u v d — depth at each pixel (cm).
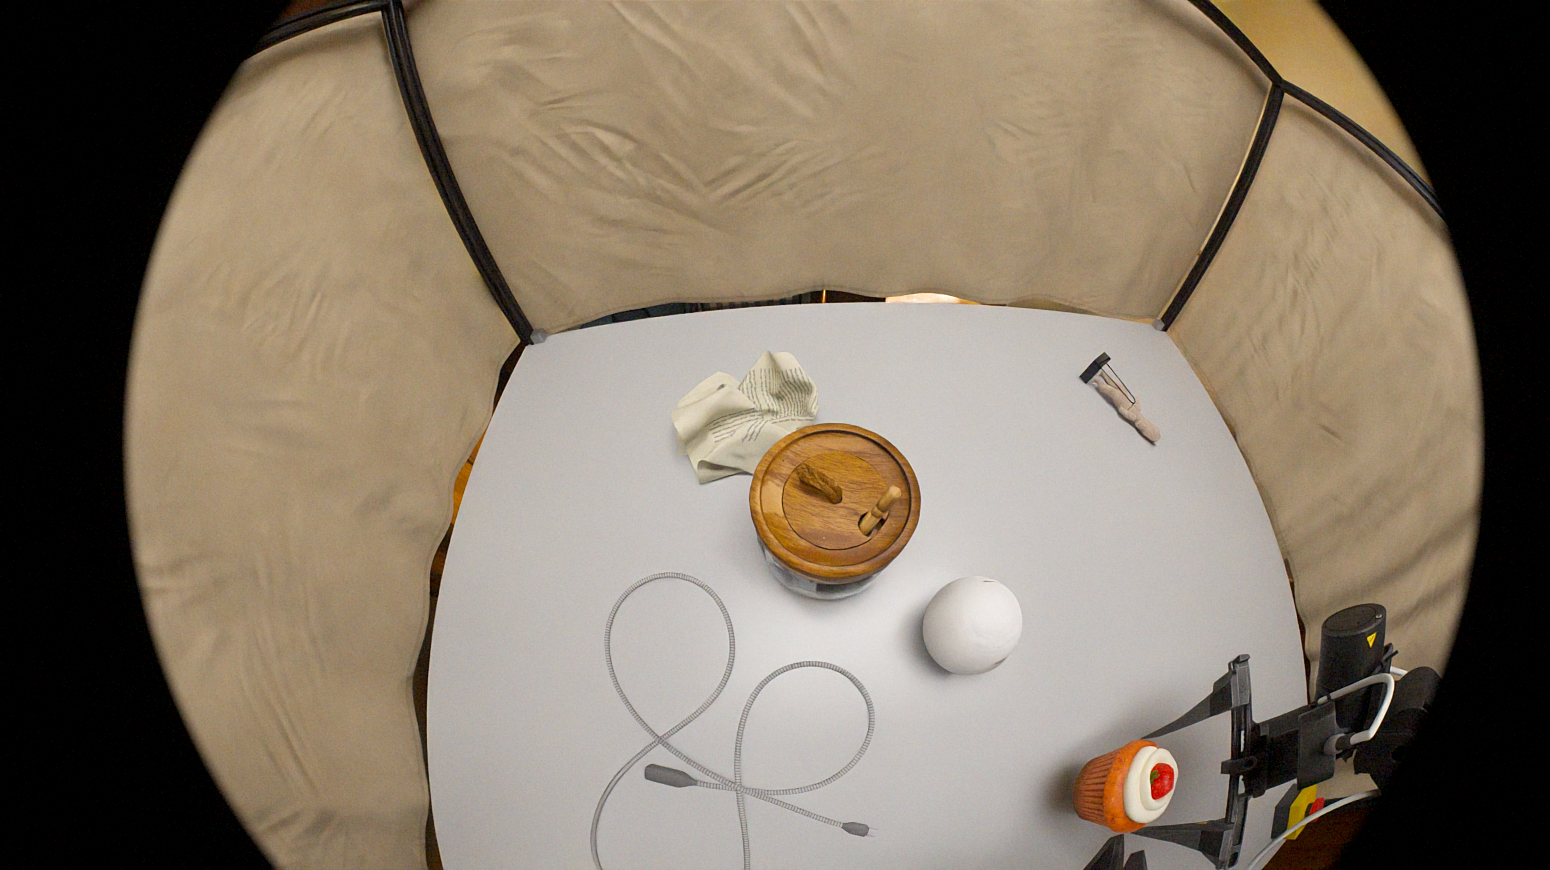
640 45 22.6
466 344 38.8
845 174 39.2
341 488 18.9
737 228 43.5
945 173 38.0
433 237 29.4
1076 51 20.1
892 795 21.6
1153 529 32.8
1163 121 24.0
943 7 19.8
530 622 28.9
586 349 49.2
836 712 25.9
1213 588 27.5
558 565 32.3
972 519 34.9
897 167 37.2
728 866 17.8
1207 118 19.6
